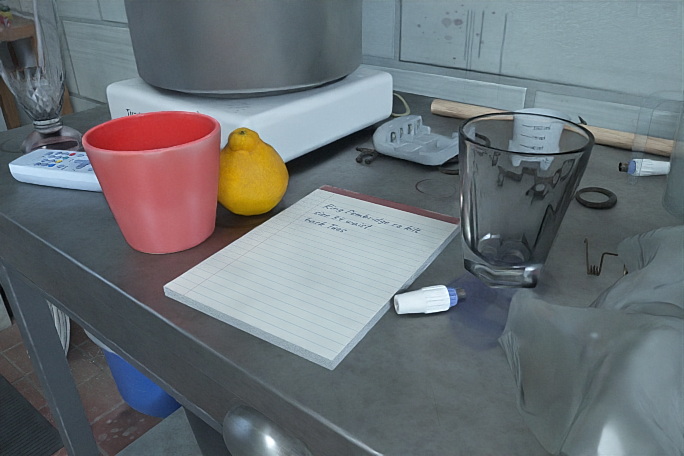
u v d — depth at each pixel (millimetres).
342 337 344
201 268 418
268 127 551
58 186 574
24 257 650
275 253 435
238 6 524
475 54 790
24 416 1404
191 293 389
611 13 660
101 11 1373
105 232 488
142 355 524
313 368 331
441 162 592
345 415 298
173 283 401
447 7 790
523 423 291
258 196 483
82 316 595
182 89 576
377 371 328
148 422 1388
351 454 290
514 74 765
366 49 909
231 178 476
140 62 606
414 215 487
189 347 367
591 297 388
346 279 401
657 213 498
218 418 467
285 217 489
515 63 758
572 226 480
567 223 485
